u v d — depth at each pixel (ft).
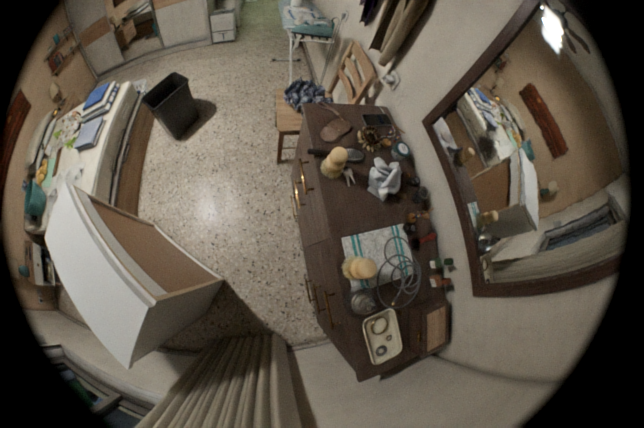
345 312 1.798
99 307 0.888
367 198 2.312
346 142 2.549
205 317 3.555
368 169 2.463
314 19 3.143
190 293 2.185
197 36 6.291
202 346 3.216
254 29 7.916
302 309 4.123
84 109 2.298
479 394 0.671
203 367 2.016
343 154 2.022
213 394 1.314
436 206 2.319
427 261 2.165
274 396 1.431
